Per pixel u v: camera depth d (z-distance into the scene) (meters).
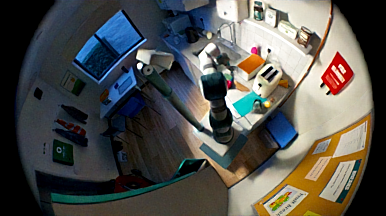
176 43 1.494
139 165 1.957
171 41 1.595
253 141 1.566
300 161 0.521
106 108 1.788
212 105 0.449
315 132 0.624
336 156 0.185
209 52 0.670
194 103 2.096
